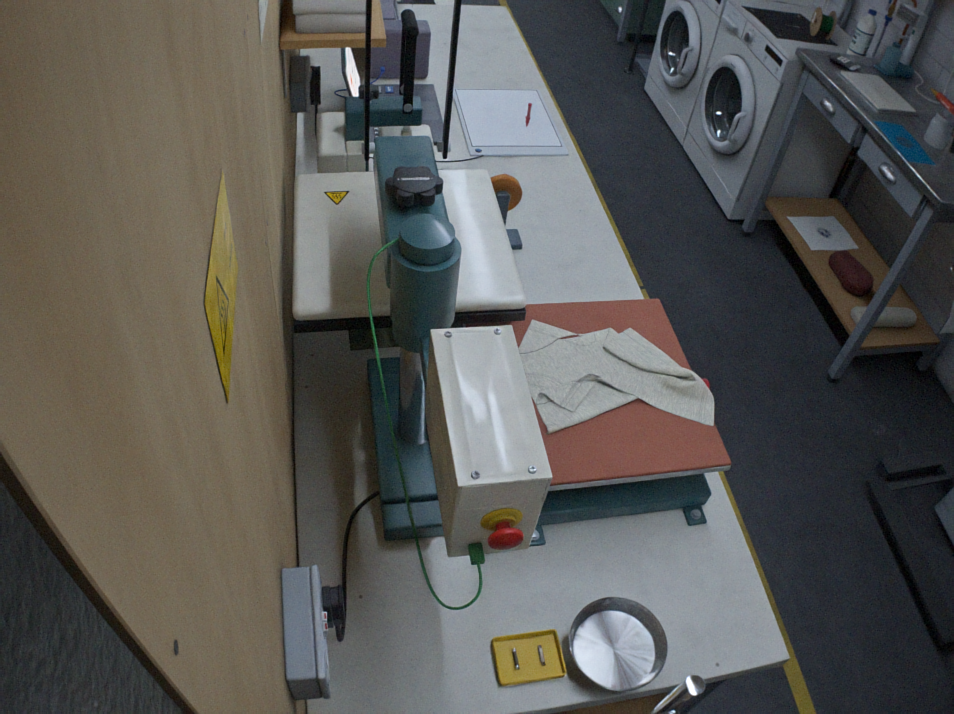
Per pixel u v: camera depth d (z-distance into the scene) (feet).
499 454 2.581
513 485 2.536
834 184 11.099
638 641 3.581
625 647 3.554
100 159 0.870
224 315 1.889
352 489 4.045
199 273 1.570
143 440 1.034
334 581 3.674
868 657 6.481
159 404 1.149
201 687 1.218
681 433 3.915
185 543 1.246
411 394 3.772
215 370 1.720
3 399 0.571
